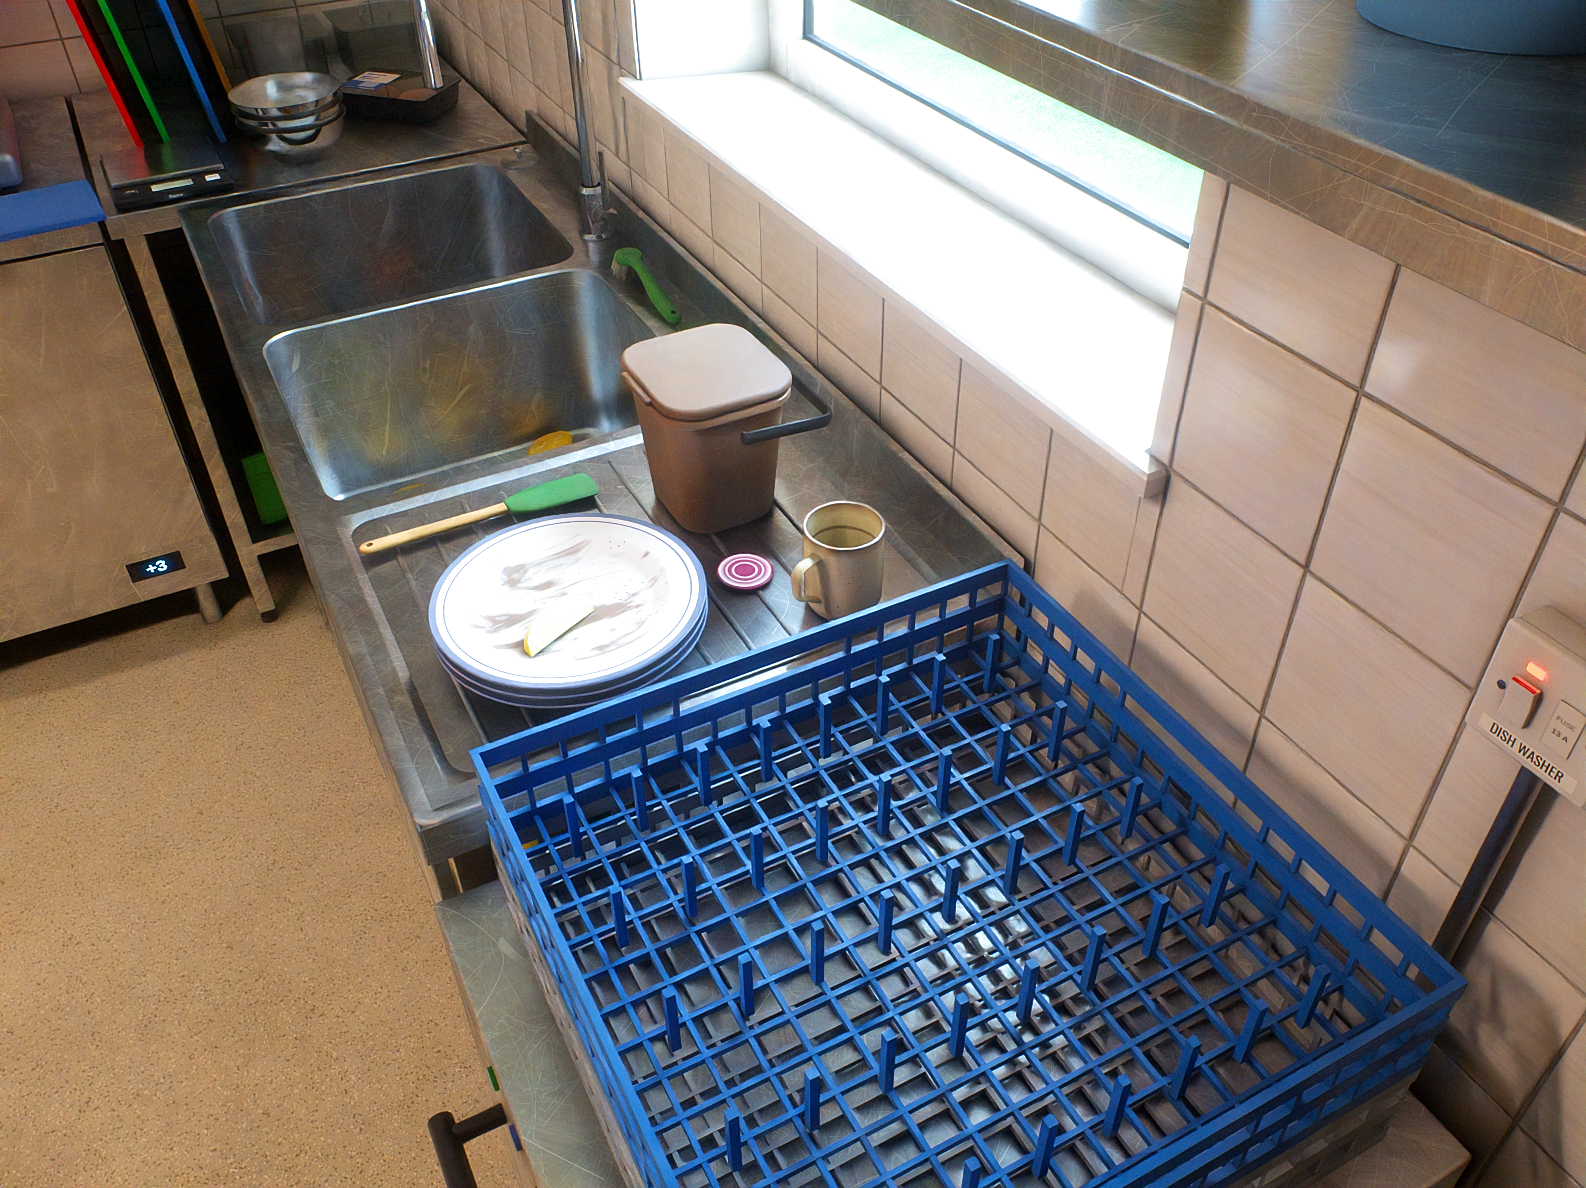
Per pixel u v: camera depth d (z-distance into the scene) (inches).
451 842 43.71
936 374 52.47
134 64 86.46
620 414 78.55
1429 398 31.56
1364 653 36.09
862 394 59.00
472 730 46.65
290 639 104.17
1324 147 17.73
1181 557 42.02
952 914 37.59
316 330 70.83
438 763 45.07
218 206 83.67
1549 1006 34.04
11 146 84.97
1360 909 34.41
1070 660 43.62
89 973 79.86
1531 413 29.24
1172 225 50.41
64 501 91.30
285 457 60.32
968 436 51.70
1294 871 36.44
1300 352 34.81
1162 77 20.04
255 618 106.27
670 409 50.84
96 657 102.73
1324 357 34.12
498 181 88.97
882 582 51.16
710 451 52.50
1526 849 33.13
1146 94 20.46
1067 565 48.17
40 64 99.68
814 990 40.47
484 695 46.70
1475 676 32.91
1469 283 16.38
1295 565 37.50
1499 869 34.12
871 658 44.70
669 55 71.56
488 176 89.49
